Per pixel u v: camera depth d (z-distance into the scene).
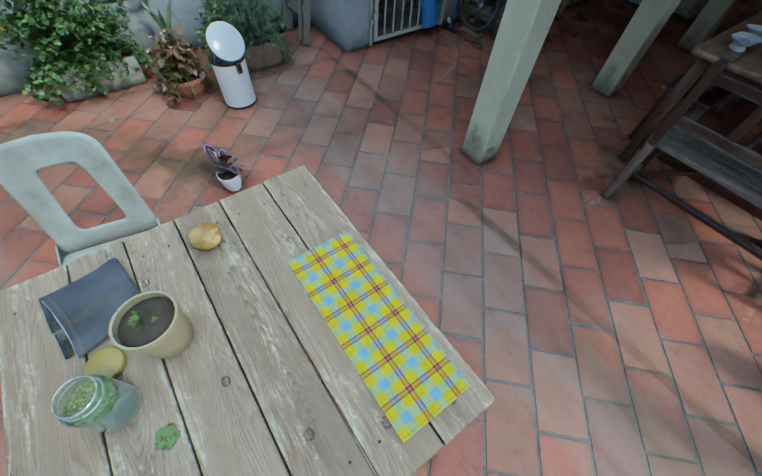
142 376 0.748
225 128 2.509
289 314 0.846
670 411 1.495
